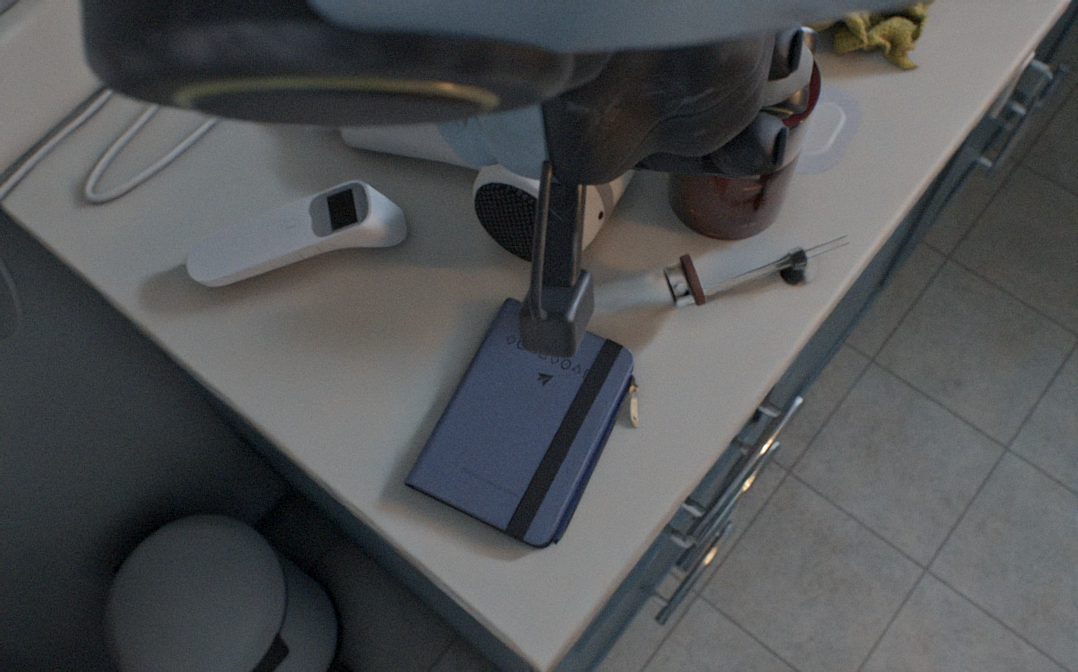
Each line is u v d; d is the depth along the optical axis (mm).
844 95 715
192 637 1092
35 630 1157
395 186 704
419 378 643
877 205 678
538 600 583
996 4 742
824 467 1470
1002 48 726
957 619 1374
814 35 356
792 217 678
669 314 653
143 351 1014
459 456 608
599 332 650
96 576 1195
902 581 1399
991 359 1525
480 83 149
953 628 1370
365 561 1448
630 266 669
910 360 1531
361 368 648
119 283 683
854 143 699
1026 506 1432
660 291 660
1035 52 1231
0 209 728
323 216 650
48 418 956
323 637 1313
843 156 695
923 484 1453
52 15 679
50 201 713
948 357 1530
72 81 724
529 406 620
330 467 622
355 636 1405
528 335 303
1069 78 1728
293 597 1184
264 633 1110
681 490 607
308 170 713
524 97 167
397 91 149
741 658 1368
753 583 1408
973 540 1417
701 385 632
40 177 722
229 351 658
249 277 665
